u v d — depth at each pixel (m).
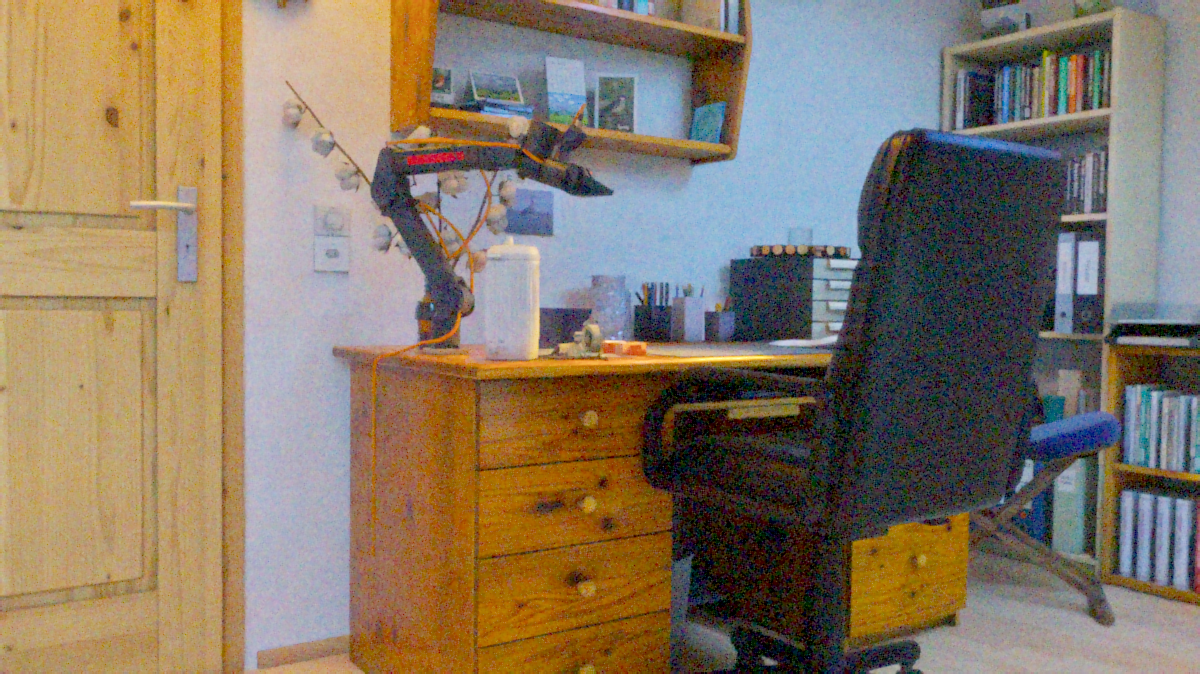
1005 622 2.768
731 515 2.794
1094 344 3.469
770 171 3.213
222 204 2.254
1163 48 3.265
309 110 2.317
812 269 2.815
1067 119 3.260
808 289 2.828
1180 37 3.248
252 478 2.330
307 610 2.416
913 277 1.648
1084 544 3.288
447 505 1.962
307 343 2.390
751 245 3.180
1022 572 3.289
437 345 2.088
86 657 2.121
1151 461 3.055
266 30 2.307
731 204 3.125
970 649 2.548
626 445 2.044
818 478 1.668
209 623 2.259
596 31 2.708
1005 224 1.741
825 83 3.337
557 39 2.746
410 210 2.101
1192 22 3.218
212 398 2.243
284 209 2.347
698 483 1.955
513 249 1.898
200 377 2.227
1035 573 3.279
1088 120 3.268
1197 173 3.211
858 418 1.675
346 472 2.457
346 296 2.439
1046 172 1.786
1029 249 1.802
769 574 2.674
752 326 3.016
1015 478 2.000
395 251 2.506
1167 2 3.280
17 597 2.053
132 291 2.142
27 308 2.043
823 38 3.323
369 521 2.293
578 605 1.993
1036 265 1.829
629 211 2.906
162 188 2.167
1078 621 2.786
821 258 2.863
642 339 2.828
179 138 2.183
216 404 2.249
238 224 2.276
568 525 1.972
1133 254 3.211
